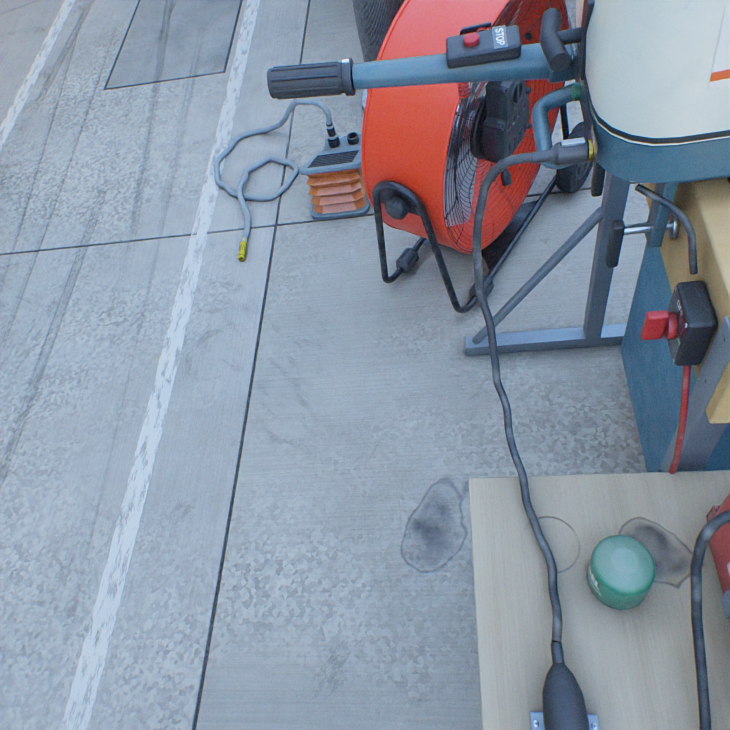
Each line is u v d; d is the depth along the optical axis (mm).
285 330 2003
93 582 1671
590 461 1593
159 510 1746
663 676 825
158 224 2390
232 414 1870
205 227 2331
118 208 2484
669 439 1247
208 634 1546
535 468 1609
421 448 1697
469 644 1423
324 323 1989
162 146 2649
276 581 1579
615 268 1892
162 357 2036
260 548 1633
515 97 1566
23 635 1632
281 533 1643
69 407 1999
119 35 3203
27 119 2941
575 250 1956
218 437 1836
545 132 869
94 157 2693
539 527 935
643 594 826
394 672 1421
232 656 1505
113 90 2945
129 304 2193
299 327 1999
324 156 2247
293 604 1542
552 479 986
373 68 939
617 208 1356
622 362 1723
